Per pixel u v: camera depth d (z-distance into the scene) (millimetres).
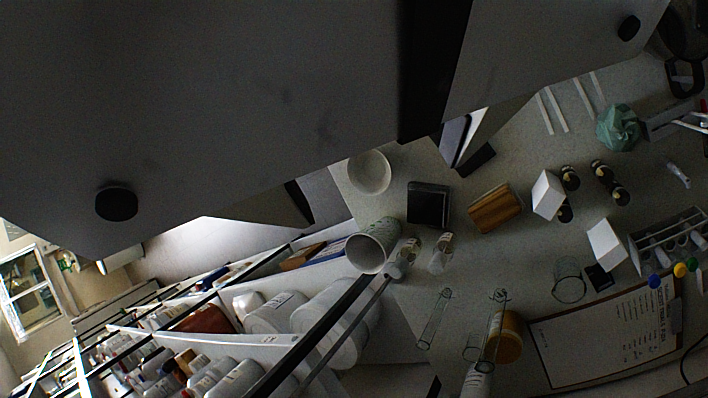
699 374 289
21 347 2507
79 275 3939
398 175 567
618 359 433
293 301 1015
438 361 652
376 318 862
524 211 474
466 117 91
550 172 437
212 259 2729
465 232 536
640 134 348
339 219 1829
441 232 558
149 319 1662
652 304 382
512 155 460
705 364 293
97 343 1463
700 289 313
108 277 4379
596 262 431
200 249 2795
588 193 414
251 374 570
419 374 878
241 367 580
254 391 389
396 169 565
